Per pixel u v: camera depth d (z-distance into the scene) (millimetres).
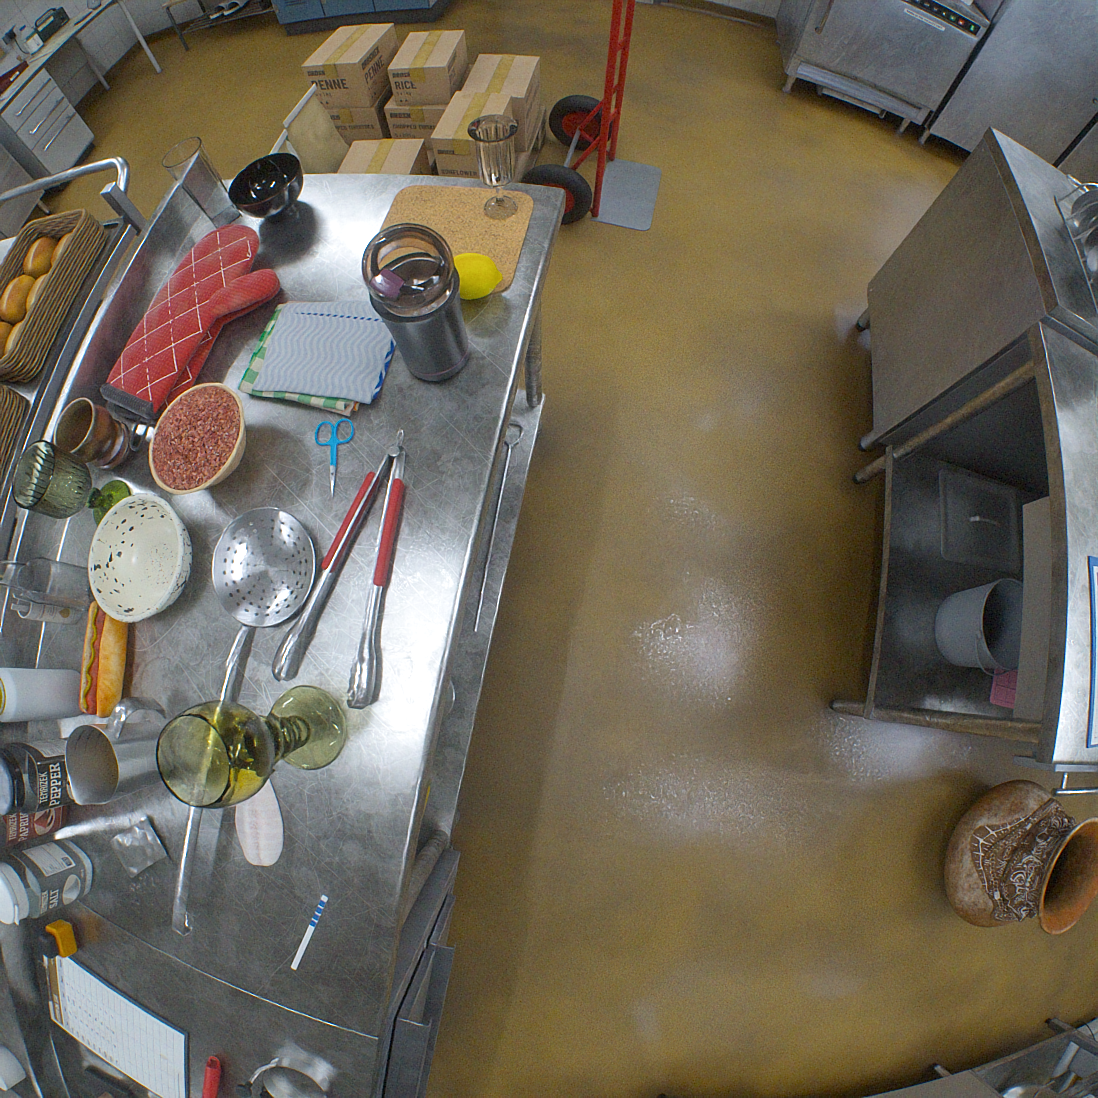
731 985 1267
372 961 519
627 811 1373
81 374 581
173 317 620
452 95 1413
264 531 600
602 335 1621
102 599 540
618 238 1695
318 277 676
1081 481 655
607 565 1493
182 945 513
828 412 1578
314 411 638
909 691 1189
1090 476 656
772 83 1910
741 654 1447
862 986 1245
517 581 1486
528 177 1506
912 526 1265
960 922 1269
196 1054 477
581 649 1453
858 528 1510
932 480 1289
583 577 1487
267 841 526
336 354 637
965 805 1348
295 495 618
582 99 1538
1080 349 704
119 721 470
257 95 1922
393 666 583
